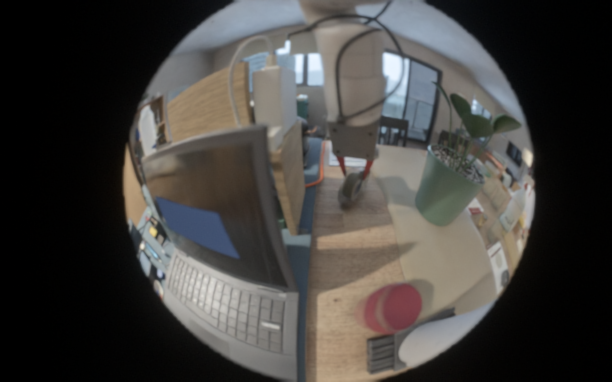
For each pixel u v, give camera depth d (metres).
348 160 0.547
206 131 0.169
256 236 0.118
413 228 0.305
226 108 0.152
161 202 0.108
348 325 0.145
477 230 0.260
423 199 0.317
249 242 0.122
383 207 0.367
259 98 0.162
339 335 0.128
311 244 0.279
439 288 0.169
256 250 0.127
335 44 0.082
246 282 0.171
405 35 1.301
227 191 0.099
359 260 0.252
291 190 0.230
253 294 0.157
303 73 2.184
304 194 0.376
